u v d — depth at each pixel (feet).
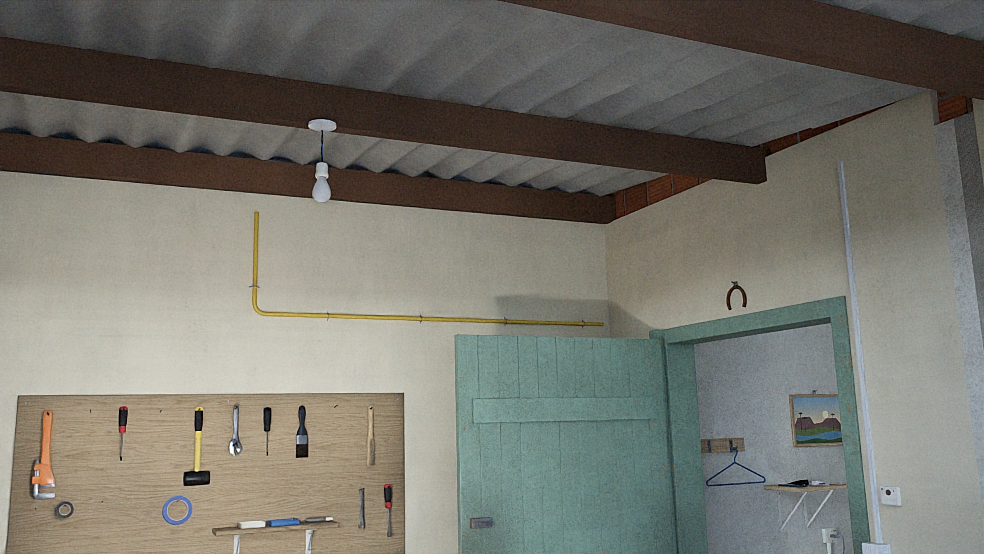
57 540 10.650
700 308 12.486
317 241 12.783
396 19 7.583
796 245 10.810
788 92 9.089
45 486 10.554
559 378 12.173
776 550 15.349
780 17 6.580
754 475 15.437
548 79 8.984
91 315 11.309
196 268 11.979
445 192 13.540
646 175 13.347
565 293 14.439
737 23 6.376
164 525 11.187
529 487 11.679
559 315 14.314
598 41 7.976
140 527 11.065
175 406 11.499
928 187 9.108
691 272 12.722
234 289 12.148
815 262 10.506
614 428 12.417
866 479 9.645
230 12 7.067
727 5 6.365
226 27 7.375
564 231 14.648
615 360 12.621
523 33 7.871
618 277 14.527
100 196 11.615
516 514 11.529
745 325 11.536
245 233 12.353
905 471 9.186
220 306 12.026
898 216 9.435
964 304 8.656
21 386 10.825
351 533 12.184
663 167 10.659
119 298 11.490
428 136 9.357
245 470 11.731
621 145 10.444
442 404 13.162
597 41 7.985
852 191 10.038
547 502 11.753
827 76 8.587
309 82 8.885
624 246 14.408
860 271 9.872
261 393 12.052
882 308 9.566
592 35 7.920
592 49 8.121
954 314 8.752
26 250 11.121
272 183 12.390
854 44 6.885
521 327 13.973
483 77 9.029
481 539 11.258
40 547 10.561
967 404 8.570
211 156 12.089
